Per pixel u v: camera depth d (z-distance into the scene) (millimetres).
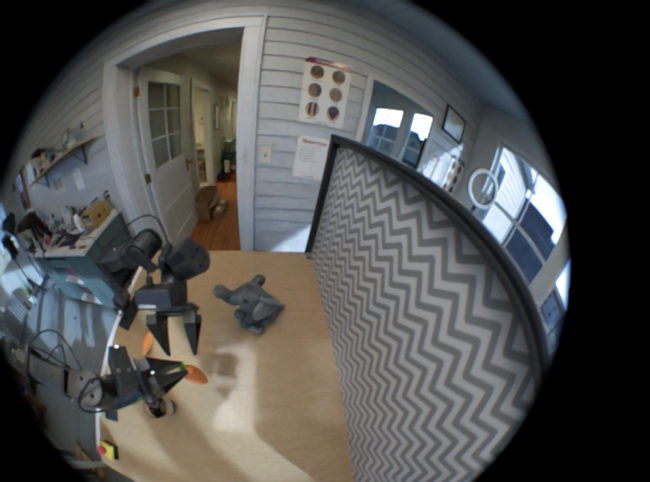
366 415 334
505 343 66
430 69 335
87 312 1131
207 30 273
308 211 1263
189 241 296
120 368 146
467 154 750
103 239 843
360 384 405
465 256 159
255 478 263
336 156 597
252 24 292
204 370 525
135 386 151
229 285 805
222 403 452
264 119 779
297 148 914
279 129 826
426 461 87
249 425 410
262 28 318
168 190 1465
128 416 308
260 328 625
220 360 562
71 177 636
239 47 931
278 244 1475
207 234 2227
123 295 456
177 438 320
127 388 139
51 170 443
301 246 1509
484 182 689
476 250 138
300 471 291
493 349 84
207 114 2381
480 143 569
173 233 1680
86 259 715
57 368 90
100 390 108
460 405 101
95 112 395
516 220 418
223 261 908
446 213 171
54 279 812
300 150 924
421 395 191
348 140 438
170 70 816
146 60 351
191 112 1656
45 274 1150
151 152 1021
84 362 771
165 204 1454
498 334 83
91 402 85
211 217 2506
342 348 553
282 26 321
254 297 543
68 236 633
